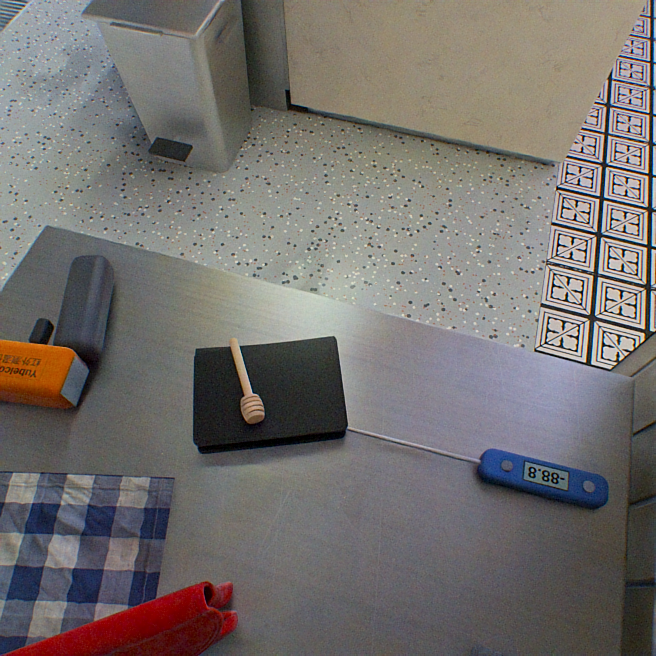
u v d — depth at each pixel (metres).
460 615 0.383
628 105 1.875
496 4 1.327
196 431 0.431
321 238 1.593
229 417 0.436
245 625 0.380
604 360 1.410
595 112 1.856
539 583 0.393
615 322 1.464
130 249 0.533
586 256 1.567
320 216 1.632
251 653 0.372
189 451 0.438
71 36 2.048
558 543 0.406
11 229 1.607
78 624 0.377
